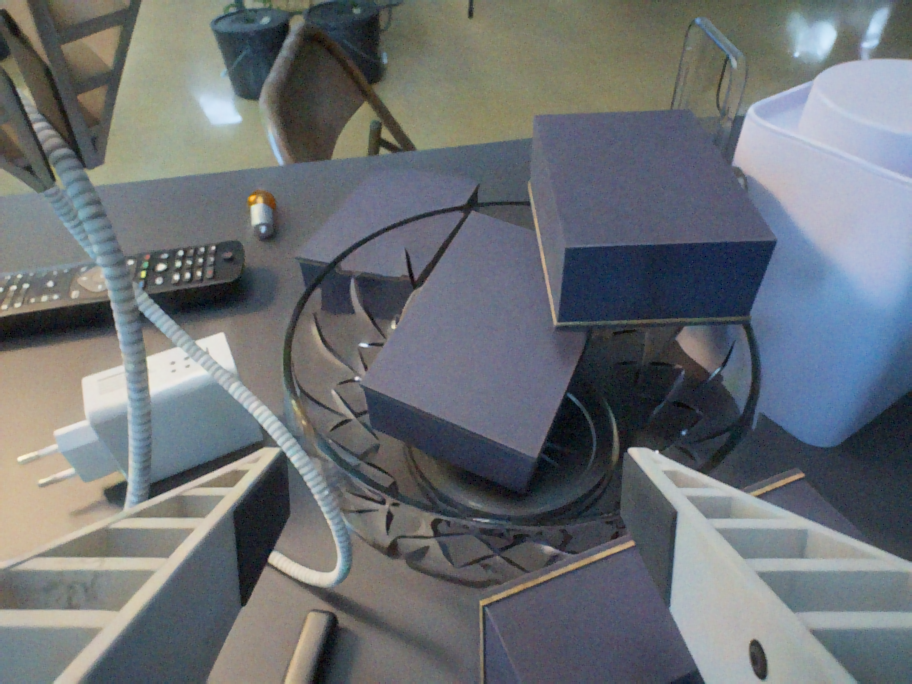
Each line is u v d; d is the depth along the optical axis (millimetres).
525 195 517
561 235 246
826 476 313
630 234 243
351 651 260
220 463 332
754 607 80
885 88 269
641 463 129
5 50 3124
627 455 135
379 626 267
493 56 2904
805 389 312
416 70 2813
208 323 415
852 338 280
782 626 73
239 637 266
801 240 281
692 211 253
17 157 133
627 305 259
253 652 262
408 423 283
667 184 269
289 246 476
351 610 273
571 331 290
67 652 74
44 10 112
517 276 309
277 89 742
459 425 261
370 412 292
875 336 273
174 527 100
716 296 256
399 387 271
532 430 260
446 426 269
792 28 3025
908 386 340
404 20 3336
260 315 419
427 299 299
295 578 284
